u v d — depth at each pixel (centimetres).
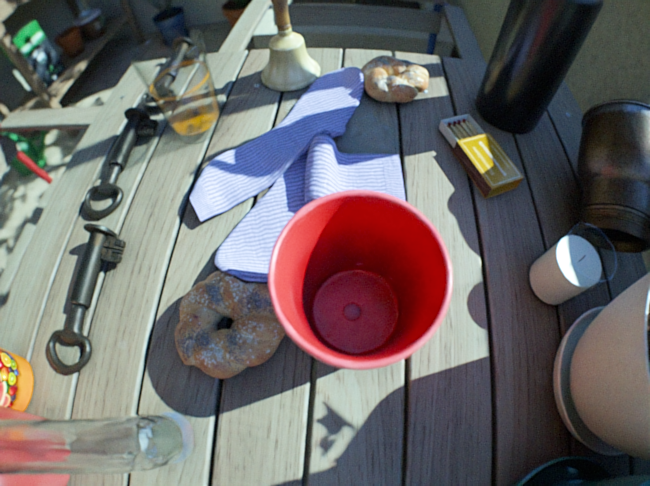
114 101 40.7
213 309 24.2
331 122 35.8
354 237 23.9
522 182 32.8
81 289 25.0
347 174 32.3
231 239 29.1
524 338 25.2
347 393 23.7
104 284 27.6
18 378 20.6
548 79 28.2
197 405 23.0
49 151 138.4
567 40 23.7
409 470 20.9
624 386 14.2
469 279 27.8
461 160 33.4
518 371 23.9
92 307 26.6
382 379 24.1
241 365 23.2
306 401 23.5
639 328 14.0
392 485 20.4
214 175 31.7
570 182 33.0
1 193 126.7
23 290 27.0
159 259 28.8
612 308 18.4
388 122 36.6
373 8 72.0
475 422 22.3
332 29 97.6
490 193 31.9
